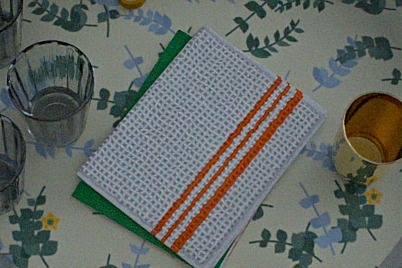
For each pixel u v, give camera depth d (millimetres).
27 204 1052
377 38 1126
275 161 1065
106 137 1077
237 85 1088
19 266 1033
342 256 1052
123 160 1057
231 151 1066
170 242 1035
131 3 1110
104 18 1117
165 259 1042
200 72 1090
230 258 1046
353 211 1066
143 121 1070
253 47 1115
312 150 1084
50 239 1043
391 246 1057
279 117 1079
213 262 1033
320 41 1122
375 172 1005
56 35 1109
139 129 1068
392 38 1127
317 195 1069
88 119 1082
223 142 1068
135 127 1068
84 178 1048
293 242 1054
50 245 1041
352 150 978
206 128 1072
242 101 1082
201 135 1069
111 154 1058
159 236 1036
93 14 1118
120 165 1056
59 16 1116
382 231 1061
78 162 1068
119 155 1059
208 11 1126
